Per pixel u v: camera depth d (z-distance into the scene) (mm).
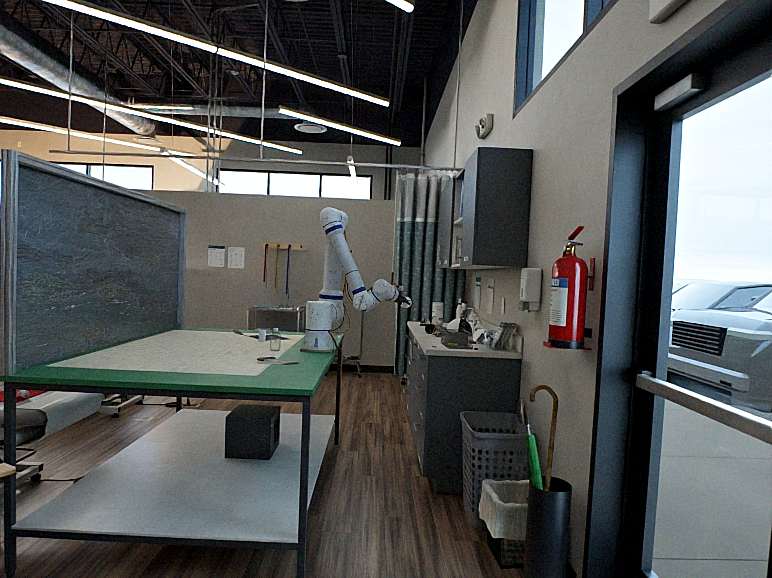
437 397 3127
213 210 6812
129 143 9797
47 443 3696
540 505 2132
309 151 11288
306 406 2091
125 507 2323
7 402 2075
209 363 2531
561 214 2555
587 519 2083
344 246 3088
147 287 3384
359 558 2402
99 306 2801
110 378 2107
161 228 3562
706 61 1624
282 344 3283
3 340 2055
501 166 3073
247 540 2112
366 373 6861
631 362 2027
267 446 2992
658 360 1903
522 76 3545
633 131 1987
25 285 2195
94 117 11177
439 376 3122
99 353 2662
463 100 5855
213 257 6835
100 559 2283
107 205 2837
